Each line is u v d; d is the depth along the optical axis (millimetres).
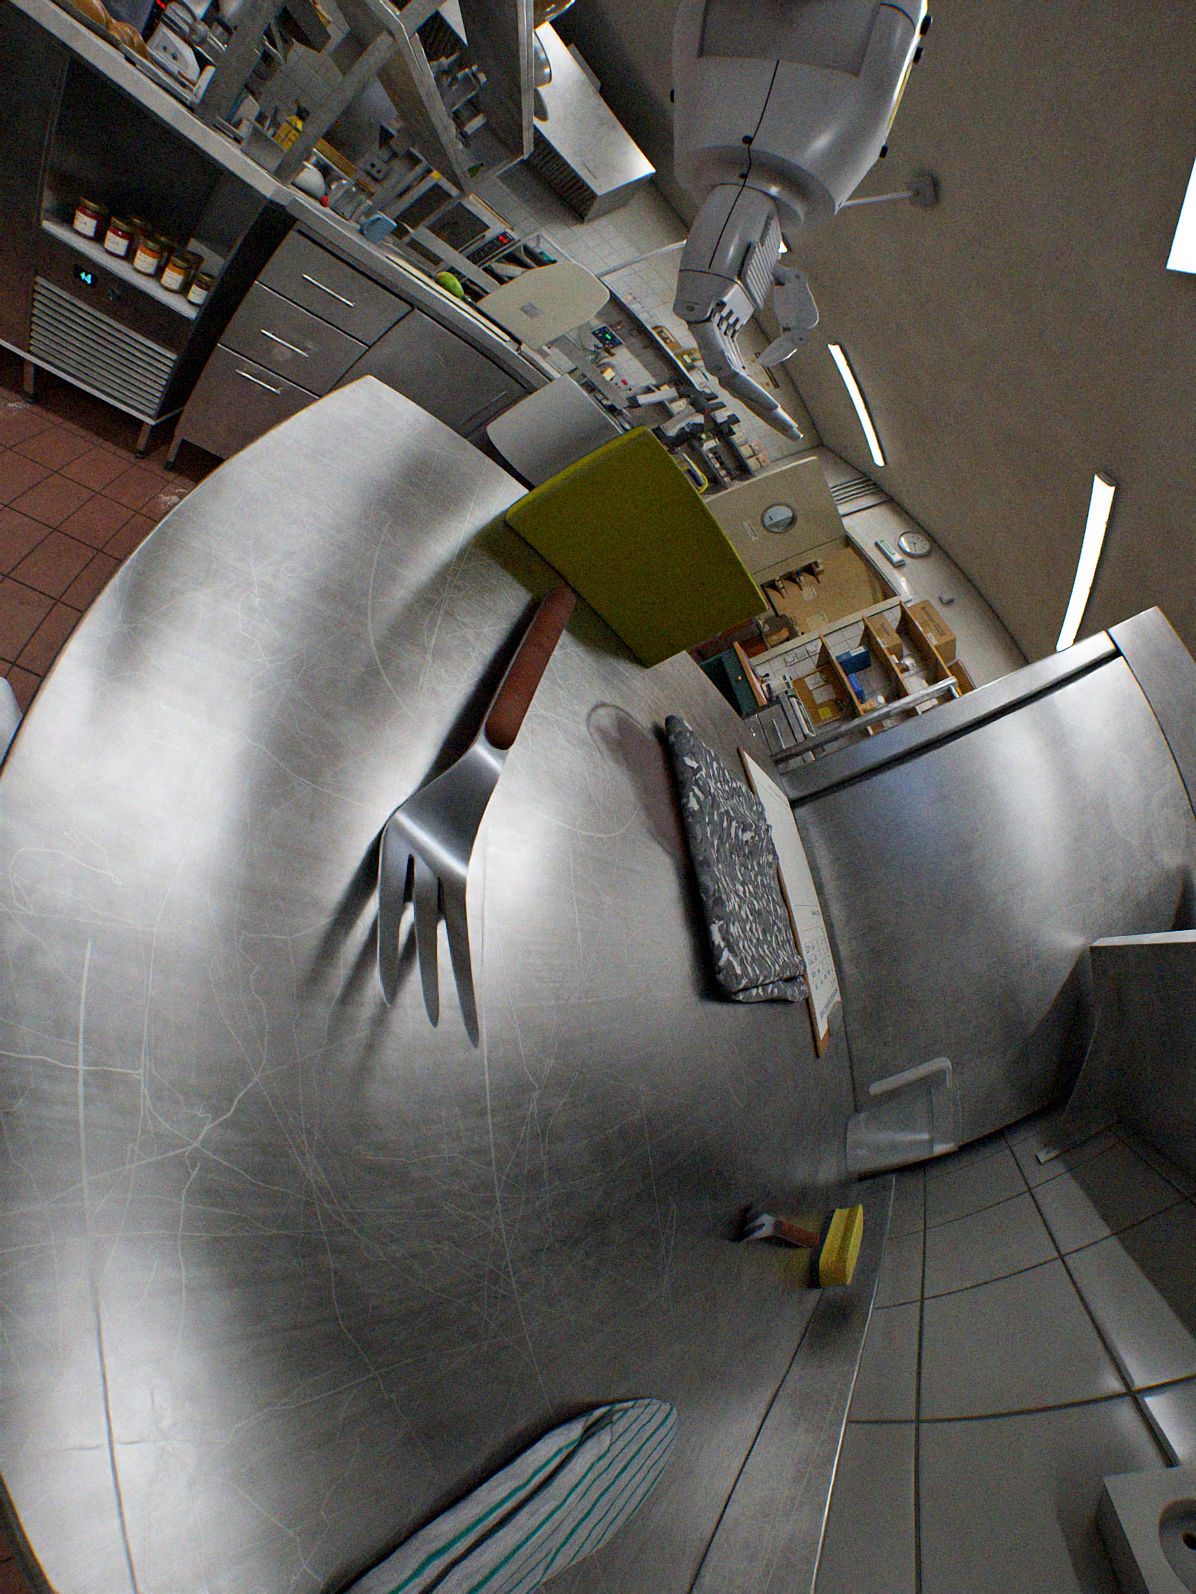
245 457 61
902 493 2412
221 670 61
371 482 116
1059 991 352
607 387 1138
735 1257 125
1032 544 1157
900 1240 238
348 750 90
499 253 801
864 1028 536
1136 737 313
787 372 2380
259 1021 51
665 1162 125
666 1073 149
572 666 204
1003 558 1560
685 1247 107
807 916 469
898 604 2557
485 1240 60
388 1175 55
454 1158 70
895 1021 512
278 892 65
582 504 196
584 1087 113
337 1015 66
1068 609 1081
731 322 104
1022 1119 330
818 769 684
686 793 248
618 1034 136
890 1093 474
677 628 272
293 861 70
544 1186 83
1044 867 425
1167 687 247
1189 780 210
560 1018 118
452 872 104
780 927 313
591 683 215
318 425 90
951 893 517
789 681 2714
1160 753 268
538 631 158
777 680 2763
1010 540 1358
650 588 246
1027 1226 114
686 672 397
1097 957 291
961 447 1183
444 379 656
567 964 130
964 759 544
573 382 500
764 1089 220
